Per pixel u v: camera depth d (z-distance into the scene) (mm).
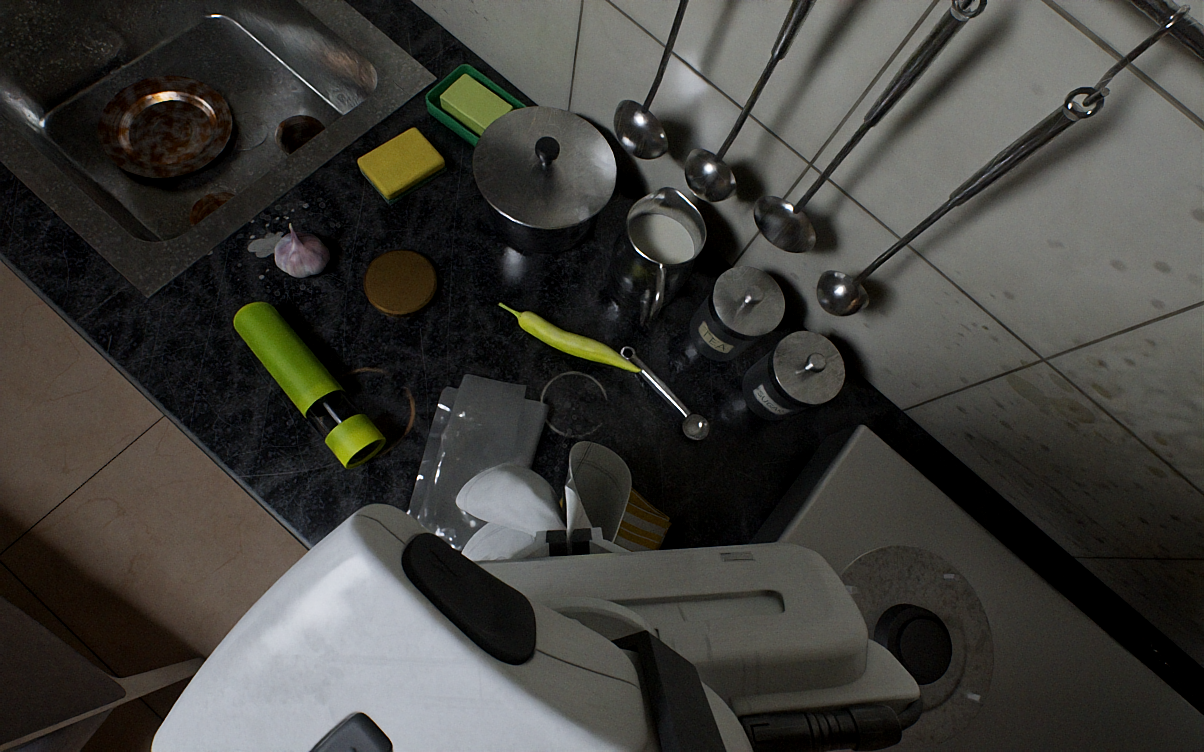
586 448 498
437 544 115
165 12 892
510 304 712
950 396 677
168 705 1238
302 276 660
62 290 632
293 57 907
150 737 1218
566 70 699
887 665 176
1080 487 643
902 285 601
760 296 629
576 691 102
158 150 871
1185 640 717
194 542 1328
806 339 647
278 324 619
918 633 556
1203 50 286
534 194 652
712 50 541
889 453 631
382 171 702
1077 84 374
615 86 664
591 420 691
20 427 1330
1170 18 285
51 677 889
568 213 657
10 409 1336
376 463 639
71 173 715
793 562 216
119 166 840
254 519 1362
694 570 212
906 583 595
